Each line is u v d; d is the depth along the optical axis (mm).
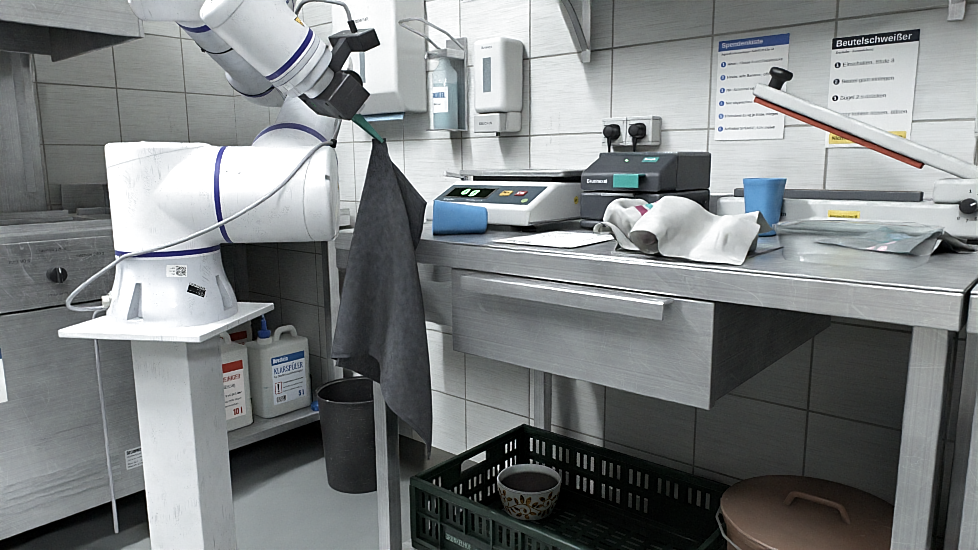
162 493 1169
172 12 1058
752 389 1558
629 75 1651
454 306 1200
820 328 1301
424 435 1195
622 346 991
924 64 1266
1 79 2098
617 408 1800
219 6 938
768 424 1545
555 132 1810
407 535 1941
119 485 1851
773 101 1257
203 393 1165
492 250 1118
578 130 1763
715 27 1503
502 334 1137
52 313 1686
